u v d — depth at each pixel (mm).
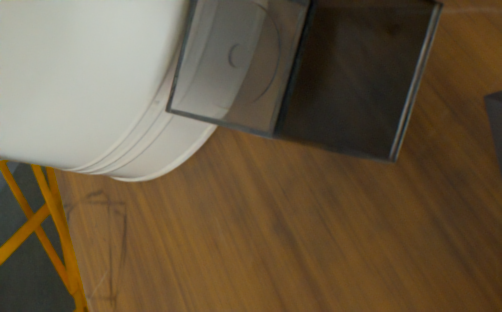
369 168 296
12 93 339
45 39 323
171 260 417
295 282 325
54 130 370
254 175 361
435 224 264
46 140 379
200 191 401
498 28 253
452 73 267
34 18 316
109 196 498
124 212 476
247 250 358
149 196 450
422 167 273
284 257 333
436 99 272
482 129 253
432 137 271
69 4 320
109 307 475
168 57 353
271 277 339
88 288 506
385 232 284
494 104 58
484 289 244
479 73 257
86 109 360
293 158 338
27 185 2675
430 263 264
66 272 2100
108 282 481
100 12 328
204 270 387
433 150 270
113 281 475
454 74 267
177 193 422
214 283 378
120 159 411
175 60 356
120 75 350
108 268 484
